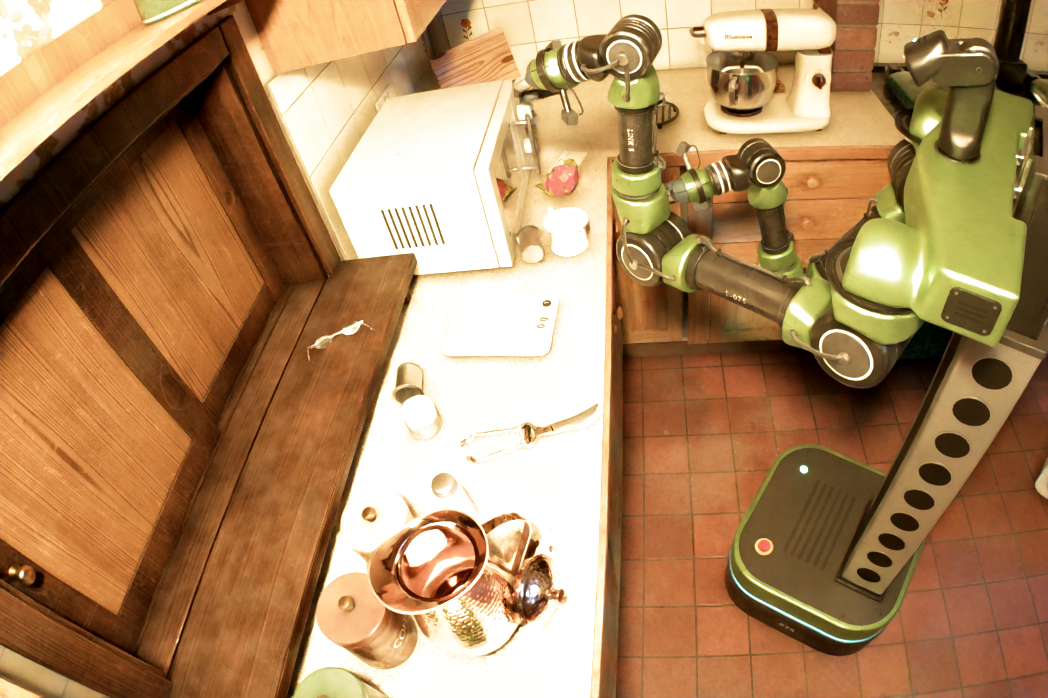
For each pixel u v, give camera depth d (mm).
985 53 575
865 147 1497
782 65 1911
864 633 1298
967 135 664
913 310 631
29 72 557
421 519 752
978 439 847
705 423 2090
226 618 808
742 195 1703
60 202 617
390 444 1109
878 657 1445
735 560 1492
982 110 630
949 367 858
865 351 703
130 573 810
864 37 1580
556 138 1770
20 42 541
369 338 1163
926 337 1887
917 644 1437
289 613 802
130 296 880
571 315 1249
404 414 1072
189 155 1016
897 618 1502
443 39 1993
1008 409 773
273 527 907
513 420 1097
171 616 821
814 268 1168
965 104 639
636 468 2023
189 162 1017
